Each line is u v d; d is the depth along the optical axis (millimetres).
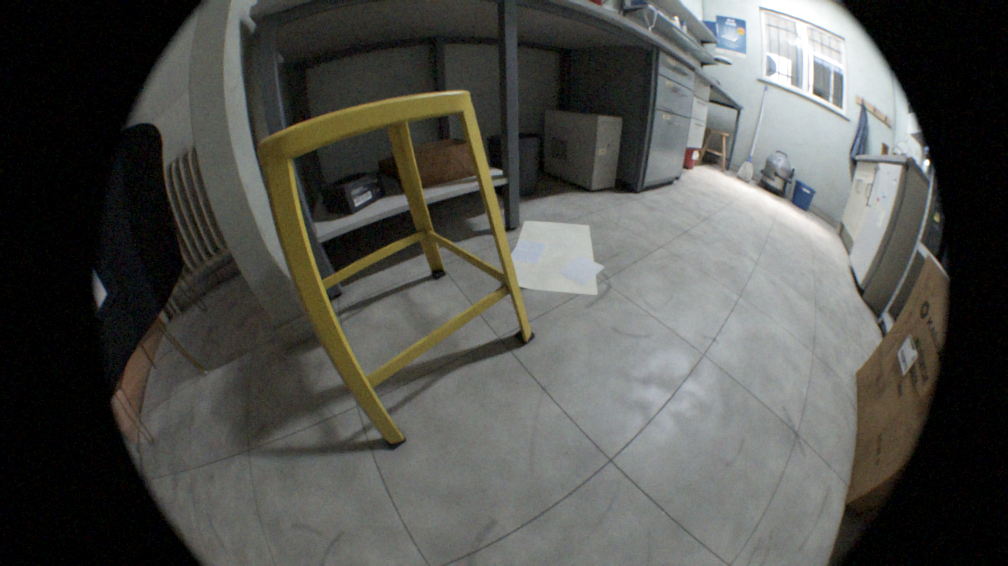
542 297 650
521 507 290
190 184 390
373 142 983
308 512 218
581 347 528
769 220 1177
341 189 578
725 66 1731
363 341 533
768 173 1792
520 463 348
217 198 246
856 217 807
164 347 342
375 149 1008
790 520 139
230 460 219
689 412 389
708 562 157
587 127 1084
